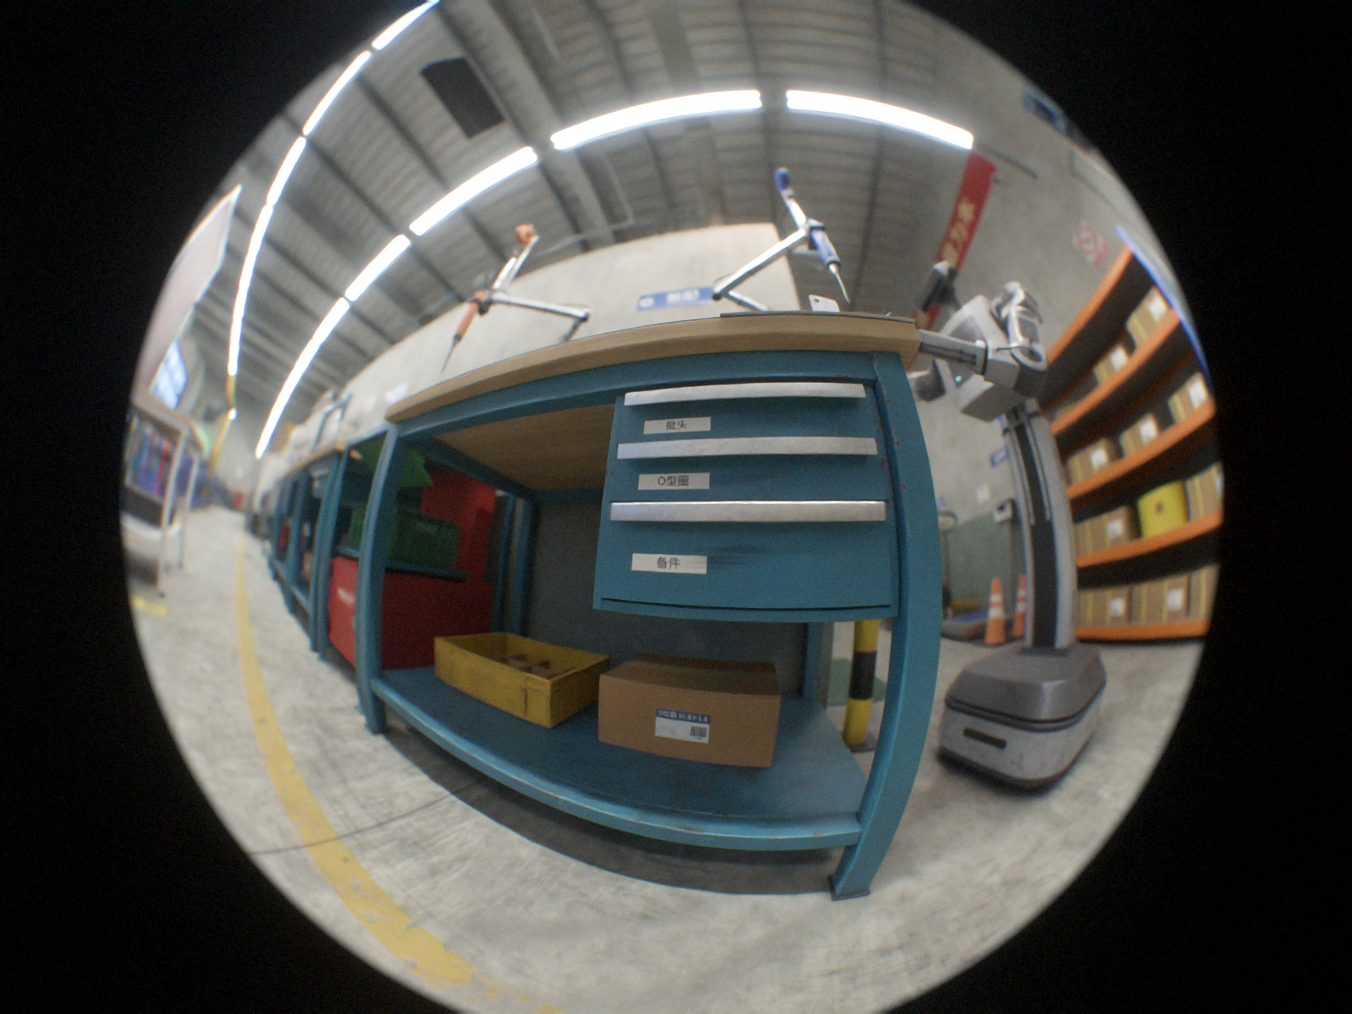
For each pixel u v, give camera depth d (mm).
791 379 393
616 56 842
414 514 805
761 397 396
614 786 357
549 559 1172
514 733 467
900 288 3358
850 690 728
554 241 3480
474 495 1079
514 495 1109
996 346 338
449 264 3477
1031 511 484
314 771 160
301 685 369
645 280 1495
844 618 310
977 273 1621
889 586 299
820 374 378
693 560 362
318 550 698
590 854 292
